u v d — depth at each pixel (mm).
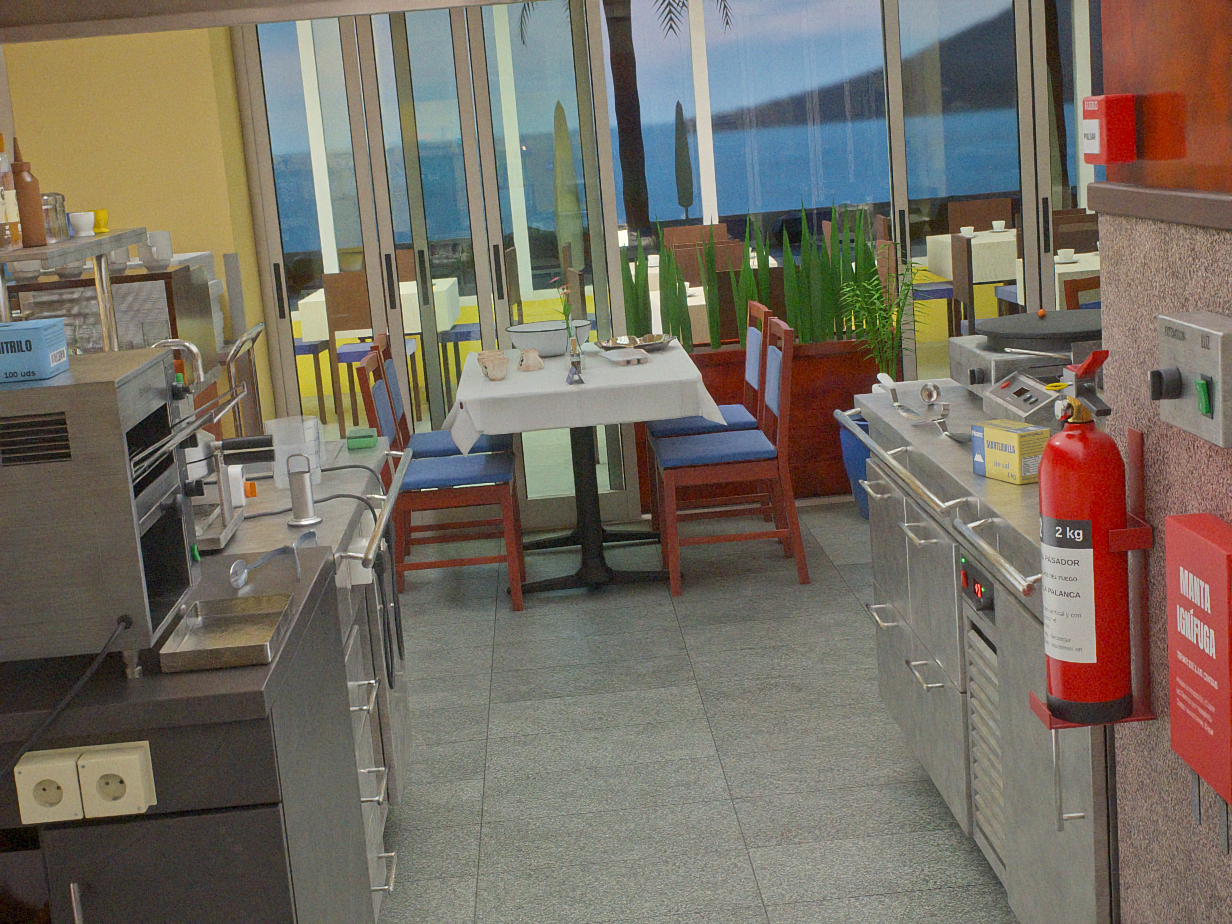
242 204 6828
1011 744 3204
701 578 6350
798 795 4278
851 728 4705
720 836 4074
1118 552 2429
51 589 2397
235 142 6796
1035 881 3119
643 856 3999
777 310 7973
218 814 2394
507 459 6278
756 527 7055
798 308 7500
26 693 2415
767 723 4796
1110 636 2442
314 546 3249
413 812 4373
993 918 3560
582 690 5206
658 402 5922
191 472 3257
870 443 3926
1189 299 2205
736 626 5723
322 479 3894
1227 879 2255
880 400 4314
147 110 6464
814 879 3807
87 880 2400
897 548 4137
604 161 7071
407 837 4220
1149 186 2327
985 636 3555
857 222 7526
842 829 4056
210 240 6560
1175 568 2179
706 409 5904
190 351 4103
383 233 7078
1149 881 2574
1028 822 3131
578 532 6898
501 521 6690
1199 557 2093
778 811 4191
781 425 6057
